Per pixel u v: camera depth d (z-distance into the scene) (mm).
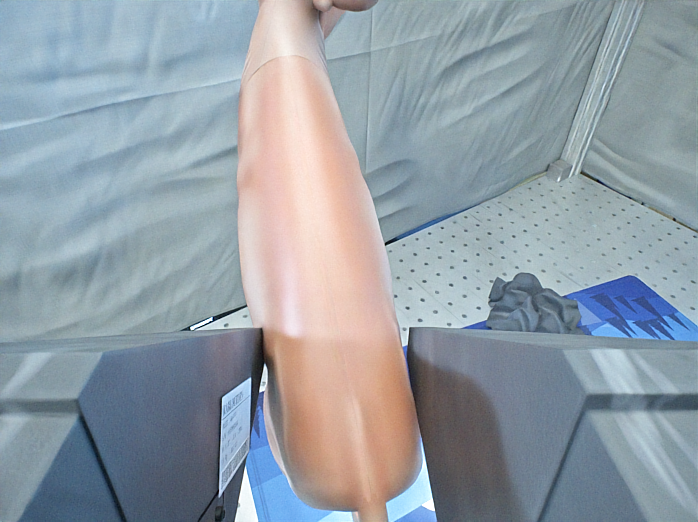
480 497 66
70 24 348
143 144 426
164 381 56
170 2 373
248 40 425
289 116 133
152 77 398
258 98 141
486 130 690
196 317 580
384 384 113
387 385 113
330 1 143
